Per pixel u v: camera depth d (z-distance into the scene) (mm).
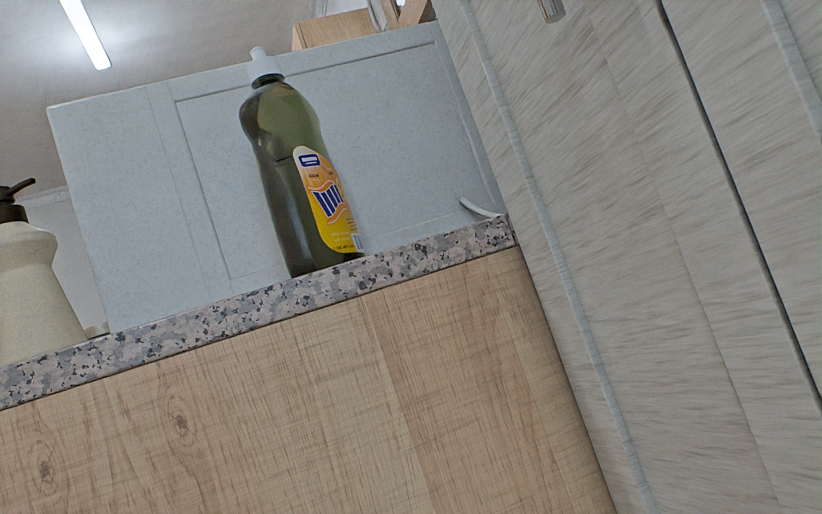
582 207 491
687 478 466
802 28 282
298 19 3750
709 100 332
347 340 556
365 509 536
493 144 584
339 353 553
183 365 527
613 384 526
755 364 357
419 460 551
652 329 453
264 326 546
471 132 774
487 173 769
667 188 382
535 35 482
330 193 628
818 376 319
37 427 499
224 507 515
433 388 563
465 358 574
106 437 507
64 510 493
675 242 403
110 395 513
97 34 3263
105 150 689
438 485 550
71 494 496
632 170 421
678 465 472
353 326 559
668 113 363
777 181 307
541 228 545
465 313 581
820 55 278
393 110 762
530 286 597
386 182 745
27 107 3691
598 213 473
